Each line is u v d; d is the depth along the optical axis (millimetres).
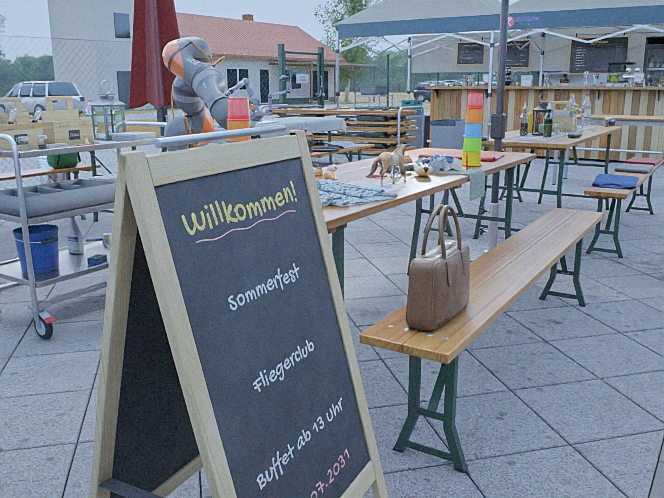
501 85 3915
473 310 1943
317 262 1439
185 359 1028
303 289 1374
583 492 1816
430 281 1732
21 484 1871
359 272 4007
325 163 9629
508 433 2137
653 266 4077
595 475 1895
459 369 2627
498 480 1881
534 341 2906
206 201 1133
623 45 11283
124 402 1206
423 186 2434
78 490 1847
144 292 1143
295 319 1332
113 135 3357
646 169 4911
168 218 1044
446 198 4884
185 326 1038
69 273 3029
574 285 3353
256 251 1244
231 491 1081
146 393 1262
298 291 1356
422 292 1747
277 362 1256
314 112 8975
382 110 8490
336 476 1391
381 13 10978
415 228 3832
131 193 991
